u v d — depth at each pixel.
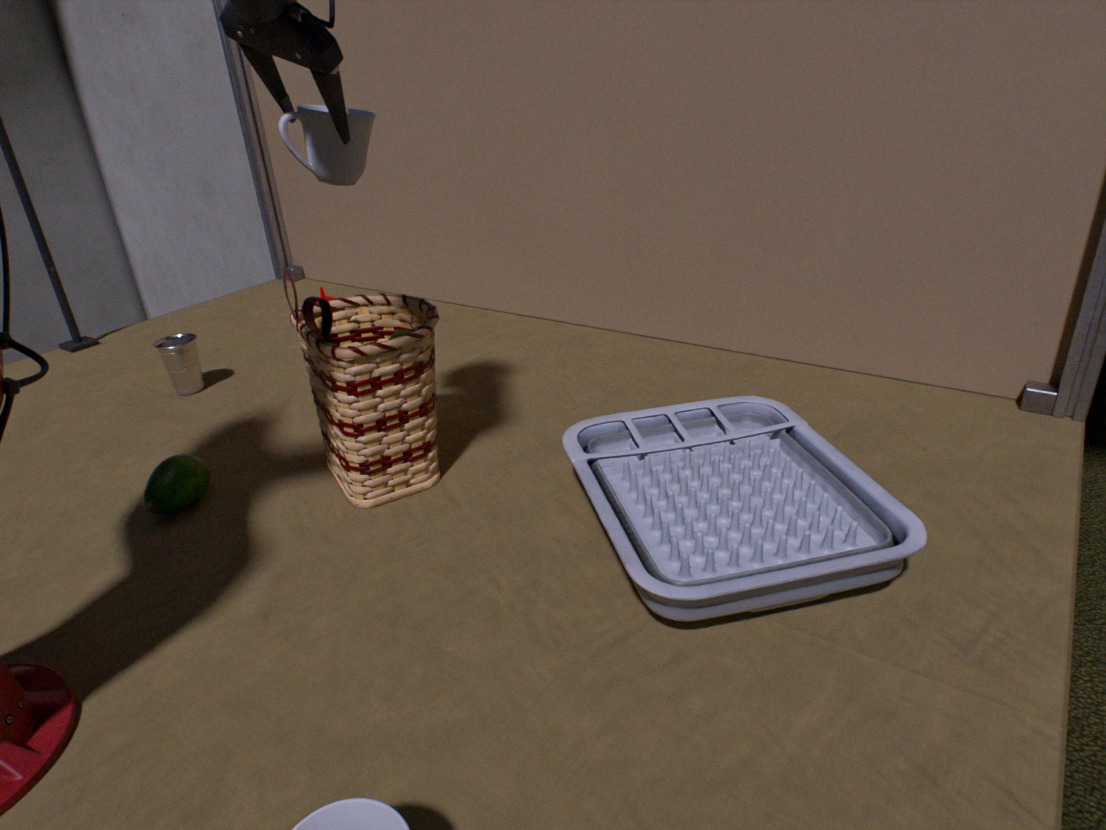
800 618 0.712
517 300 1.593
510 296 1.600
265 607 0.777
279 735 0.625
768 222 1.207
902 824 0.520
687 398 1.172
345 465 0.930
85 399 1.327
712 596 0.647
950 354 1.125
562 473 0.987
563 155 1.381
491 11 1.347
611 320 1.469
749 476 0.847
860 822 0.524
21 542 0.918
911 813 0.527
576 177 1.384
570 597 0.761
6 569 0.868
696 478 0.864
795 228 1.185
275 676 0.687
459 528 0.886
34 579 0.847
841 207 1.132
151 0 2.048
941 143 1.021
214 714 0.650
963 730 0.587
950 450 0.977
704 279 1.315
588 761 0.584
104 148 2.543
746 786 0.555
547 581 0.787
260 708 0.653
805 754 0.577
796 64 1.088
